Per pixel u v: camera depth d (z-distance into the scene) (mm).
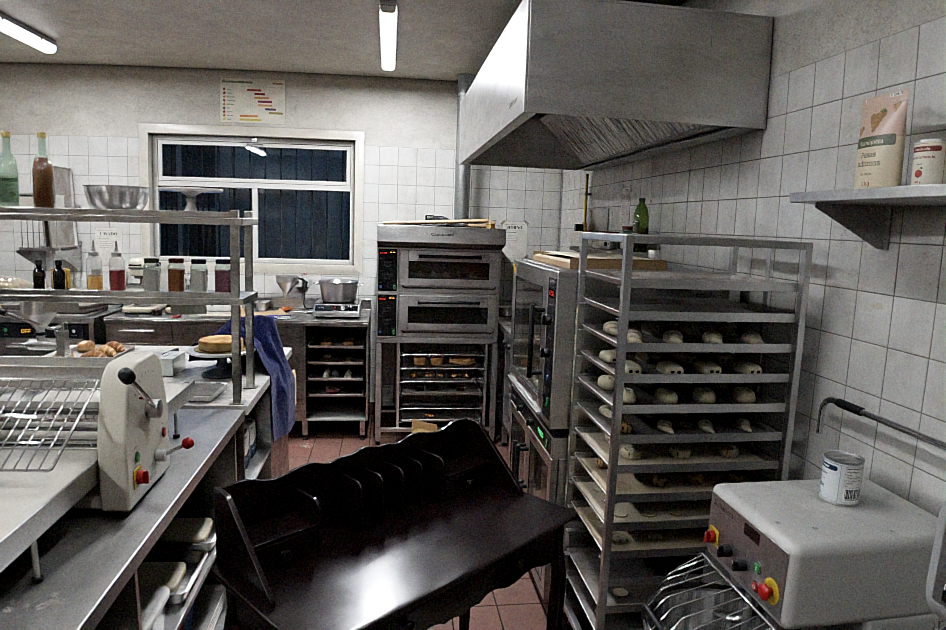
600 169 4313
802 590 1389
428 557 1620
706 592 1805
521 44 2303
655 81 2304
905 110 1539
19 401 1411
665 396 2101
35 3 3282
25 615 1078
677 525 2085
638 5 2259
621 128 3374
